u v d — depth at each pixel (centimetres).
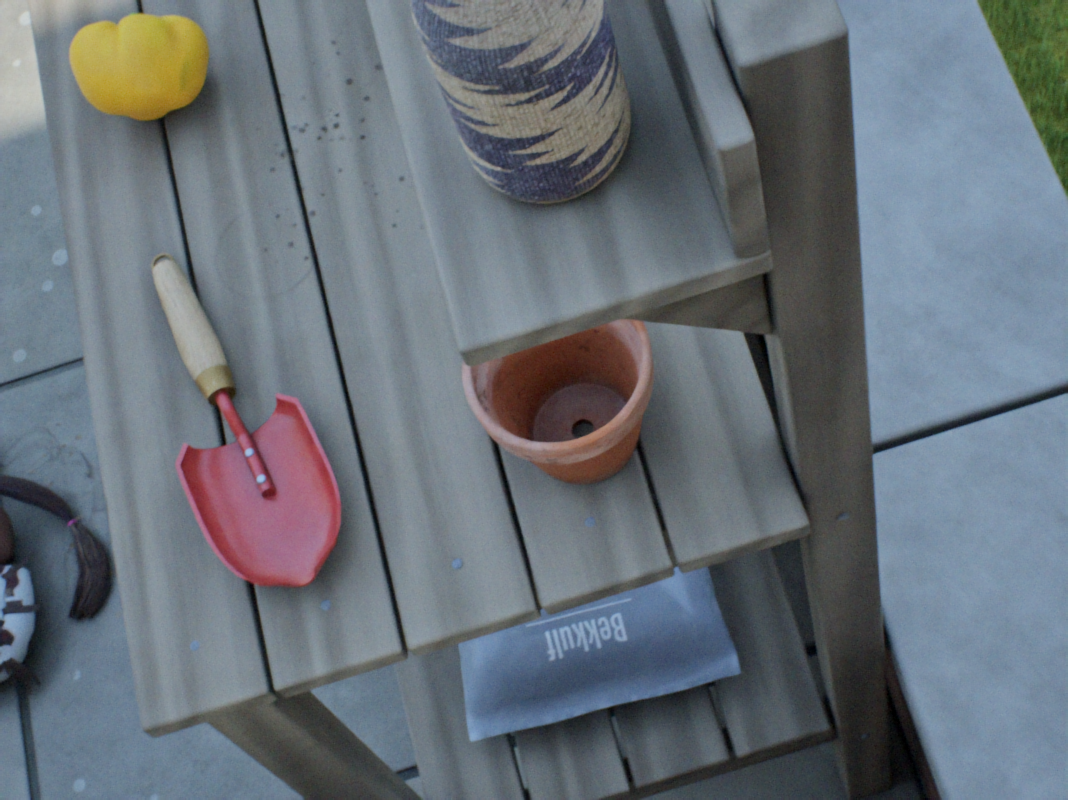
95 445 217.3
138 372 123.4
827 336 94.0
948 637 141.8
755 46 72.3
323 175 127.3
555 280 82.5
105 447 121.4
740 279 82.5
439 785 162.7
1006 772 136.8
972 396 149.7
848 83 74.9
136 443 121.1
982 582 143.1
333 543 111.9
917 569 144.5
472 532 114.1
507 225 84.2
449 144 86.6
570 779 160.7
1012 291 152.9
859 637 138.3
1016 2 229.7
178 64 126.5
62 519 214.0
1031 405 148.6
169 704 113.0
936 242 156.0
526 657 157.8
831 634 136.0
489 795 161.5
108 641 206.4
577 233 83.3
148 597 116.3
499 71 74.0
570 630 157.5
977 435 148.2
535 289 82.5
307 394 120.3
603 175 83.0
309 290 123.6
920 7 166.1
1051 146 220.9
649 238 82.5
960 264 154.8
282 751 128.3
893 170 159.7
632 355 109.3
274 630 113.8
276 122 129.9
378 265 123.4
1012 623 141.4
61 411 220.1
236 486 117.4
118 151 131.4
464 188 85.4
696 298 89.3
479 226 84.4
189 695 113.0
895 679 177.8
